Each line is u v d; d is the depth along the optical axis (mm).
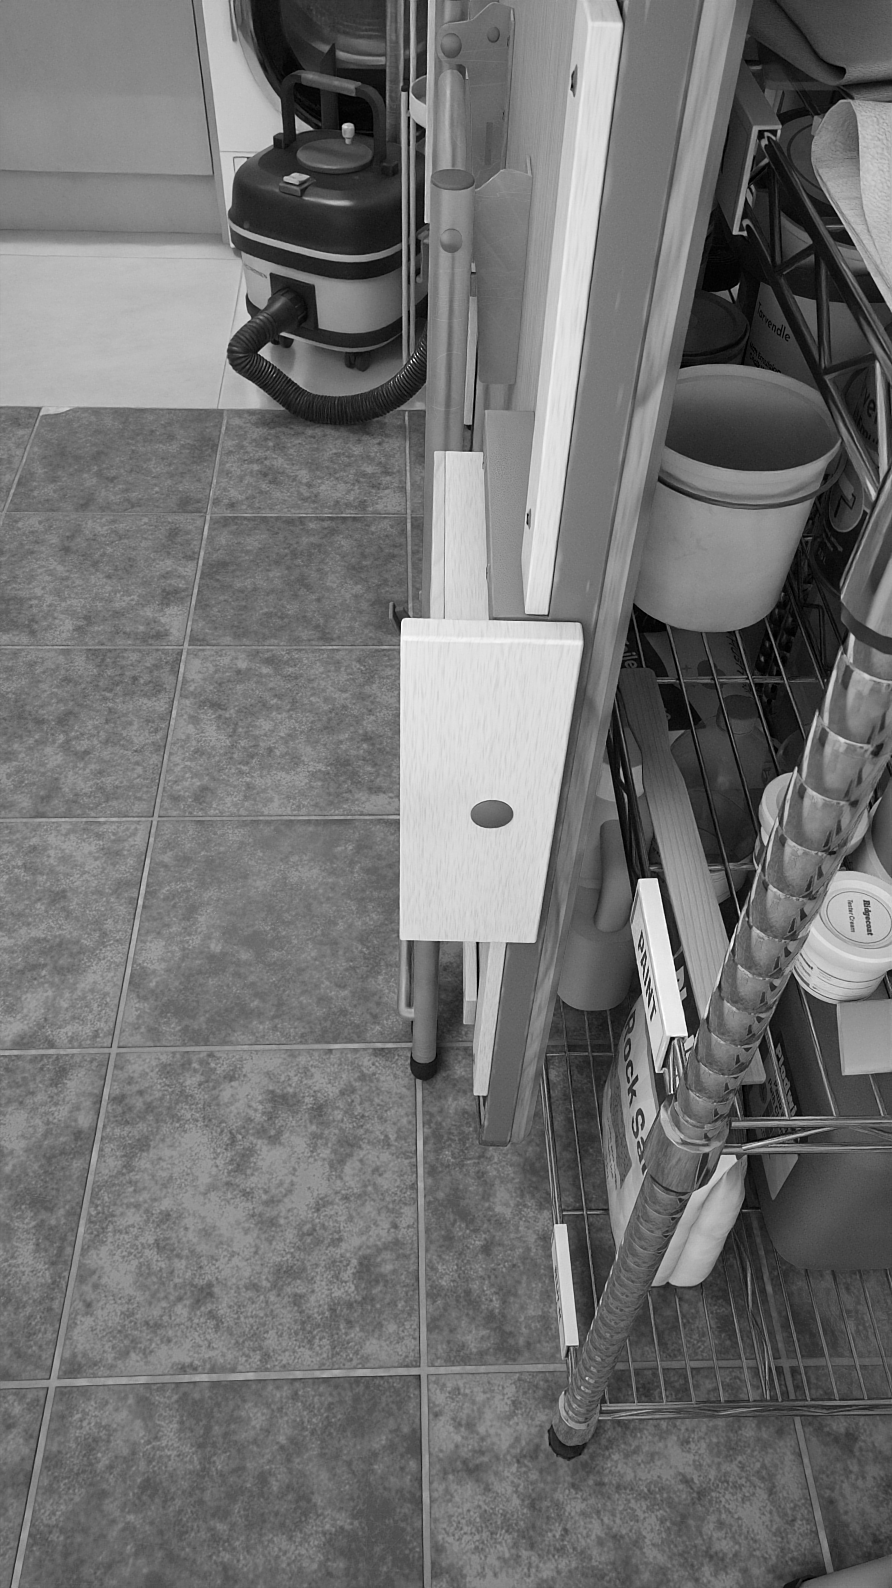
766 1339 968
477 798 556
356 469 1981
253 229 2018
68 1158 1159
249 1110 1197
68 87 2311
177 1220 1121
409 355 2243
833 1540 963
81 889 1379
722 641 1259
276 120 2308
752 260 833
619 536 462
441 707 510
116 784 1491
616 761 741
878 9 483
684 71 339
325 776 1509
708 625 787
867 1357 1057
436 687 501
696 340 826
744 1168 881
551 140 554
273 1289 1080
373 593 1761
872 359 337
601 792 1021
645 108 346
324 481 1955
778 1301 1085
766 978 439
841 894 585
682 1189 571
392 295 2085
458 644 483
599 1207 1139
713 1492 982
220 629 1697
